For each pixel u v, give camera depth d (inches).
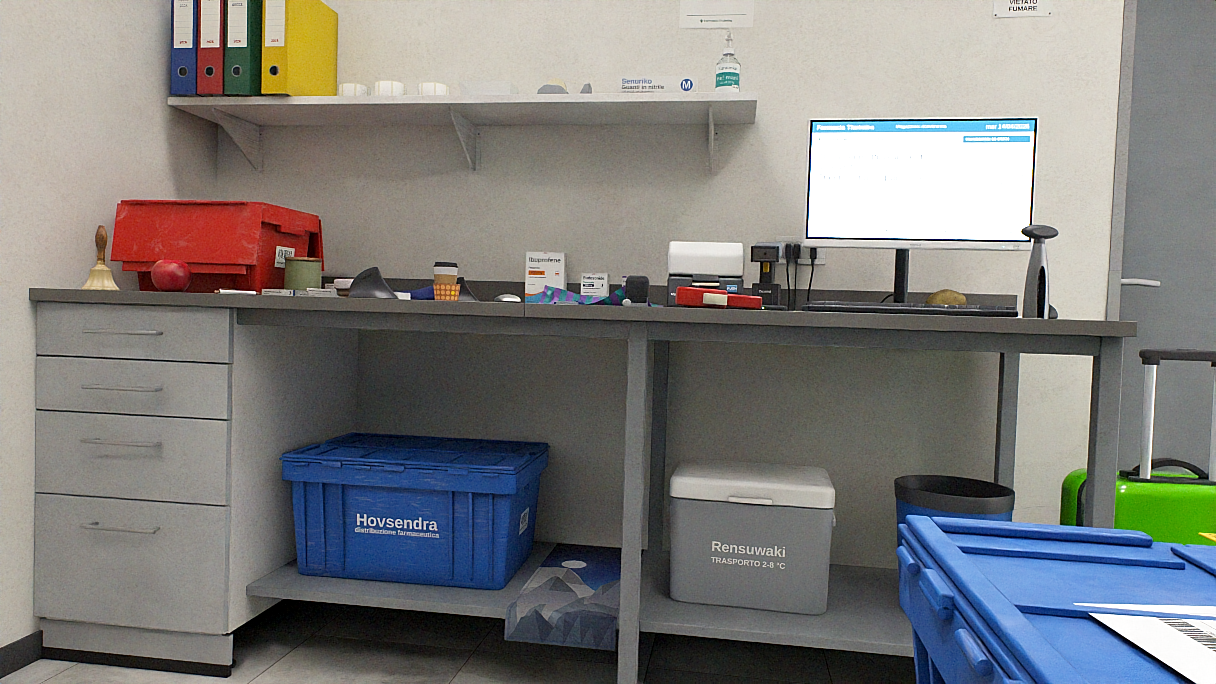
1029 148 78.84
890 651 69.29
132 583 76.82
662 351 92.28
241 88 90.23
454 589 79.05
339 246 101.20
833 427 92.54
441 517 79.02
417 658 81.84
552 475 97.82
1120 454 97.06
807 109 91.97
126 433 76.47
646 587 81.43
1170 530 71.69
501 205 97.82
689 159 94.18
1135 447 96.78
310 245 93.12
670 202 94.67
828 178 81.83
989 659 15.96
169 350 75.53
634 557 70.09
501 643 86.12
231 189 103.23
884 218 81.10
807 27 91.71
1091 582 19.90
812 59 91.72
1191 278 95.32
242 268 80.74
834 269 92.01
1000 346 65.17
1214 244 94.85
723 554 76.37
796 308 92.10
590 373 96.73
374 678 77.19
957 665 18.19
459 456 83.18
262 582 79.42
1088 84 87.38
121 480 76.69
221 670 76.43
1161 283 95.83
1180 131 95.06
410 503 79.33
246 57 90.03
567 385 97.21
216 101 92.04
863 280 91.56
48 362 77.53
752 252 78.98
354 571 80.87
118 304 76.22
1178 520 71.65
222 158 103.30
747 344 93.77
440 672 78.87
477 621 91.97
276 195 102.30
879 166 81.03
